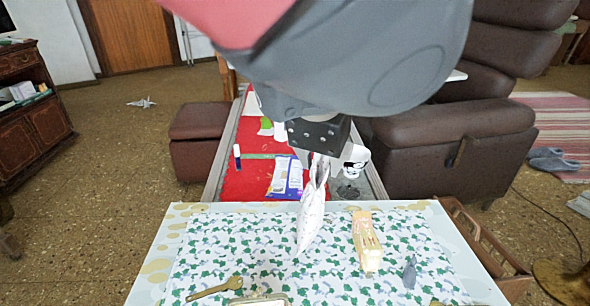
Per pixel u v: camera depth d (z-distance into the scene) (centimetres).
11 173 175.3
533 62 131.7
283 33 7.8
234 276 51.6
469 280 51.2
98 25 343.6
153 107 289.6
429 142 119.7
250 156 101.1
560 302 119.8
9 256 135.9
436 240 58.5
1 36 178.2
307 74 9.0
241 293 49.2
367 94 11.2
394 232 60.4
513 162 141.6
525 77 136.4
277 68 9.2
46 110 201.0
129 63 378.5
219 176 92.4
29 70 200.3
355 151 81.9
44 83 202.8
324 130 32.2
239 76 371.4
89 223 157.6
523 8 133.2
